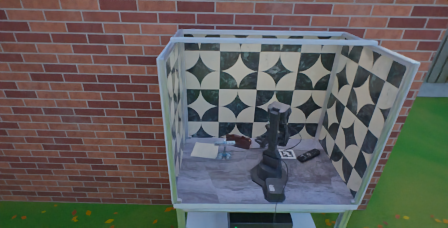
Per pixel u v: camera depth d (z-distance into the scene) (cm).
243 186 135.9
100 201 220.6
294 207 126.6
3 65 159.9
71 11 143.2
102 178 207.0
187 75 153.7
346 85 138.8
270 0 138.5
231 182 138.4
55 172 204.6
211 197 128.7
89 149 192.2
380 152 109.5
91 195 217.1
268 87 157.9
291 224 154.4
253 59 148.9
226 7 140.6
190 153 160.7
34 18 145.4
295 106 164.8
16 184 212.2
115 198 218.4
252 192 132.2
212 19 143.9
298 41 111.7
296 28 145.6
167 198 217.3
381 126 109.3
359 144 125.7
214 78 154.7
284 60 149.4
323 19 142.9
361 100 124.4
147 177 205.5
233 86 157.5
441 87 432.5
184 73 151.0
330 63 150.4
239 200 127.2
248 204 125.3
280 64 150.6
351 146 133.1
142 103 171.7
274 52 146.9
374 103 114.3
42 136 187.0
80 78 163.4
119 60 156.9
